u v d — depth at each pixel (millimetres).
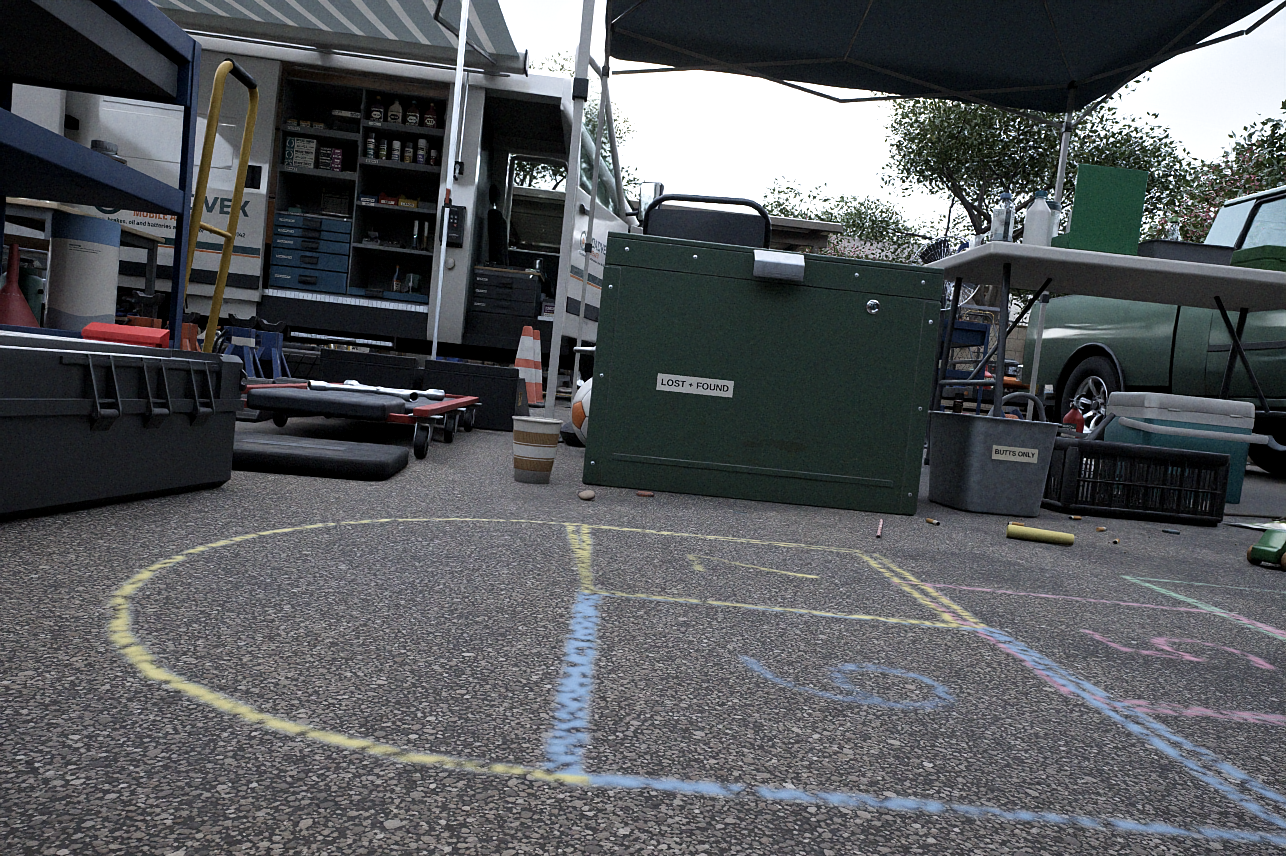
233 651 539
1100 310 6914
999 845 395
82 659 504
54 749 395
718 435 1577
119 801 357
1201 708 630
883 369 1587
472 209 6513
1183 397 2873
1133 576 1188
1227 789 488
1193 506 2000
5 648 510
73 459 880
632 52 5402
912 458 1598
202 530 870
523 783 404
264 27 6251
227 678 495
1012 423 1760
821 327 1577
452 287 6529
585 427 2125
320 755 412
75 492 887
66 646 522
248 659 528
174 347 2010
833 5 5131
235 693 475
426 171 6639
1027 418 5641
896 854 377
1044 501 2014
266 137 6422
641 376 1563
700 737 479
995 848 392
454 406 2052
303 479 1278
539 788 401
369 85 7260
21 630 542
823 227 12136
